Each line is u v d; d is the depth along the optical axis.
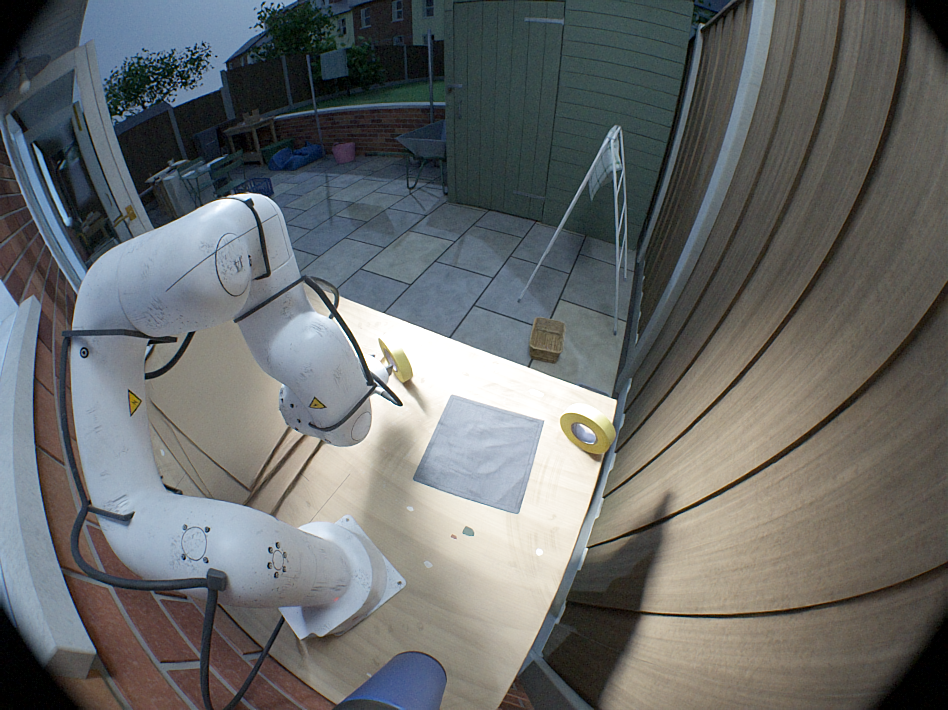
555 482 0.429
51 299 0.414
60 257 0.642
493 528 0.385
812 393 0.247
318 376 0.271
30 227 0.365
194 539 0.120
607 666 0.351
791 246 0.353
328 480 0.419
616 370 1.631
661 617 0.336
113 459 0.125
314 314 0.291
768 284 0.417
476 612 0.305
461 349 0.599
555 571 0.341
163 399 0.458
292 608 0.235
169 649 0.111
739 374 0.455
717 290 0.661
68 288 0.659
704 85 1.035
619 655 0.347
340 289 2.058
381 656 0.255
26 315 0.196
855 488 0.132
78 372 0.111
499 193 2.677
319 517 0.379
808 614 0.110
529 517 0.395
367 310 0.669
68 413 0.259
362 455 0.451
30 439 0.102
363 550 0.296
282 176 3.965
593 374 1.613
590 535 0.939
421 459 0.452
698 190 1.007
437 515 0.396
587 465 0.446
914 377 0.100
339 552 0.271
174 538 0.116
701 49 1.100
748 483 0.324
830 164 0.236
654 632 0.324
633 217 2.277
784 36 0.276
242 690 0.123
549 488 0.423
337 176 3.691
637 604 0.415
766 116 0.436
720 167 0.702
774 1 0.263
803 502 0.203
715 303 0.656
